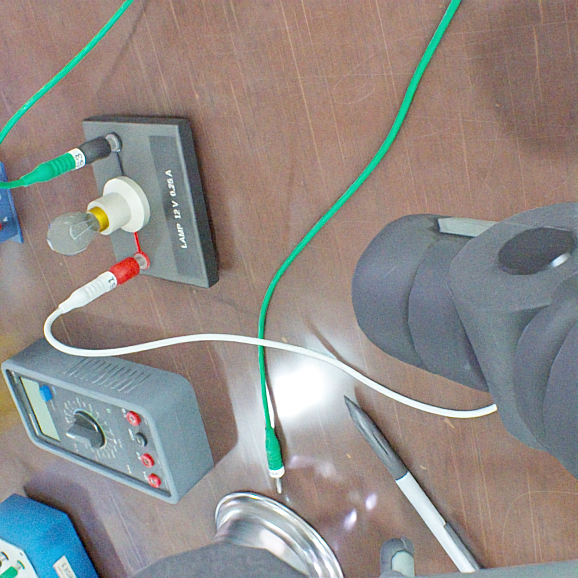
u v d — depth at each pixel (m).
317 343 0.416
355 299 0.088
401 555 0.384
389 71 0.311
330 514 0.486
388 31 0.302
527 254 0.067
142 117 0.404
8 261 0.582
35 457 0.740
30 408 0.598
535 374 0.060
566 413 0.056
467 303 0.066
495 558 0.413
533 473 0.367
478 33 0.280
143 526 0.665
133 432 0.512
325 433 0.449
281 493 0.508
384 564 0.385
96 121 0.416
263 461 0.502
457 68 0.292
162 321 0.494
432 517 0.416
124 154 0.413
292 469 0.487
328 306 0.397
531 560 0.396
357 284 0.087
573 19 0.256
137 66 0.397
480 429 0.375
